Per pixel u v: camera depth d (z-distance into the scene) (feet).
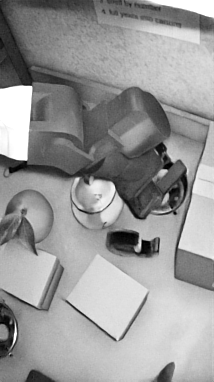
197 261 1.385
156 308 1.736
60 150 1.087
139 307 1.594
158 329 1.676
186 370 1.532
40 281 1.717
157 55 1.857
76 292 1.654
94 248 1.978
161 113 1.213
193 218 1.399
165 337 1.647
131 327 1.710
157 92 2.135
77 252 1.986
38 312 1.842
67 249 2.007
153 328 1.684
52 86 1.137
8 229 1.816
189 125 2.116
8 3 2.123
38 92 1.105
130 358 1.626
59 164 1.154
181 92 2.004
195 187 1.467
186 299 1.726
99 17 1.836
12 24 2.326
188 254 1.355
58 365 1.667
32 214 1.837
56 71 2.573
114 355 1.649
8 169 2.402
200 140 2.176
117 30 1.858
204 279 1.578
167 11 1.545
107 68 2.210
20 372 1.672
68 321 1.788
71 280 1.906
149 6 1.579
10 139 1.050
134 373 1.580
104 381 1.584
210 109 1.975
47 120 1.060
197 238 1.353
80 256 1.970
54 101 1.102
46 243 2.053
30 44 2.439
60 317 1.807
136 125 1.127
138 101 1.090
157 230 1.958
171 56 1.802
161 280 1.807
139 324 1.710
